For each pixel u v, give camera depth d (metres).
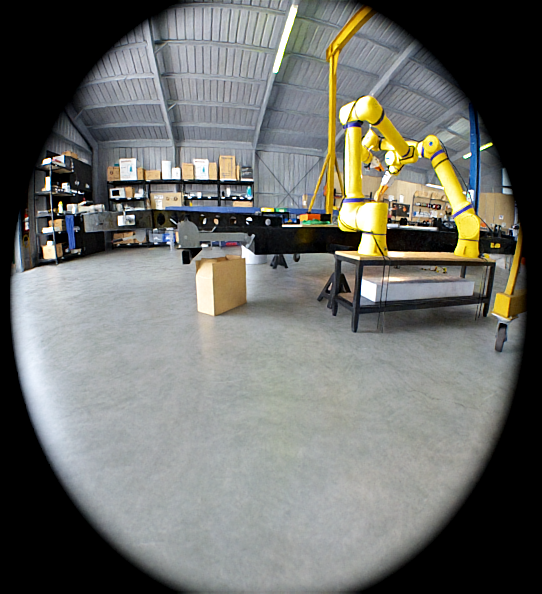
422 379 1.004
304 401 0.895
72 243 4.816
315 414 0.831
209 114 6.727
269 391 0.950
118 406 0.831
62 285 2.623
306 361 1.164
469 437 0.675
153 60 4.358
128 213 2.080
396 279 1.682
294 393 0.939
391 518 0.489
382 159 9.656
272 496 0.559
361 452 0.675
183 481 0.586
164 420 0.787
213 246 7.635
